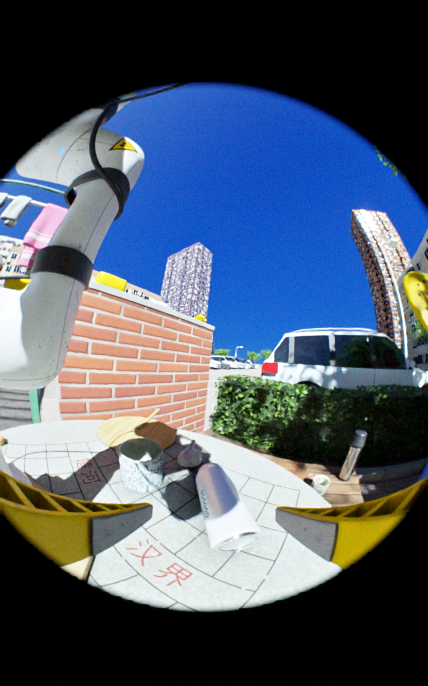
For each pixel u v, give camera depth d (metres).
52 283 0.060
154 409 0.789
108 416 0.573
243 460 0.332
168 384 0.874
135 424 0.469
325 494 0.316
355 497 0.207
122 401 0.638
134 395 0.693
